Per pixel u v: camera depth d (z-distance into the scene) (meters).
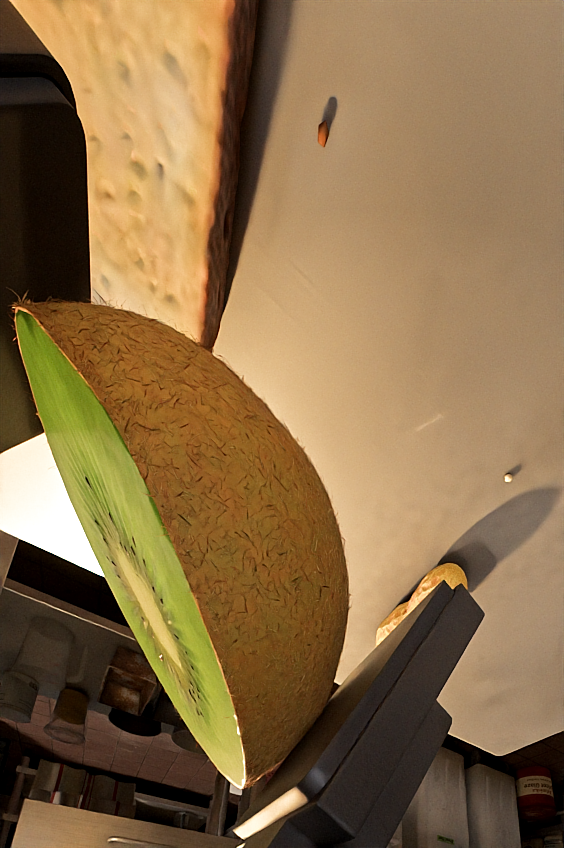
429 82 0.063
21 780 2.499
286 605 0.050
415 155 0.069
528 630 0.166
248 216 0.076
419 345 0.091
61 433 0.053
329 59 0.062
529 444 0.107
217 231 0.070
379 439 0.108
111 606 1.429
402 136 0.068
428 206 0.074
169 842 1.129
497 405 0.100
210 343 0.084
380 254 0.079
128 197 0.065
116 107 0.058
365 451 0.110
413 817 1.889
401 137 0.068
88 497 0.059
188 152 0.061
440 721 0.061
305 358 0.094
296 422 0.105
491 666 0.188
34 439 0.112
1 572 0.386
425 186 0.072
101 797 1.607
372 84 0.064
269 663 0.052
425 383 0.097
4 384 0.053
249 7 0.055
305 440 0.109
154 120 0.059
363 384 0.097
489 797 2.146
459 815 1.985
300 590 0.051
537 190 0.072
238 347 0.092
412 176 0.071
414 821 1.878
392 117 0.066
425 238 0.077
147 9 0.052
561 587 0.147
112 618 1.483
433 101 0.065
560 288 0.082
